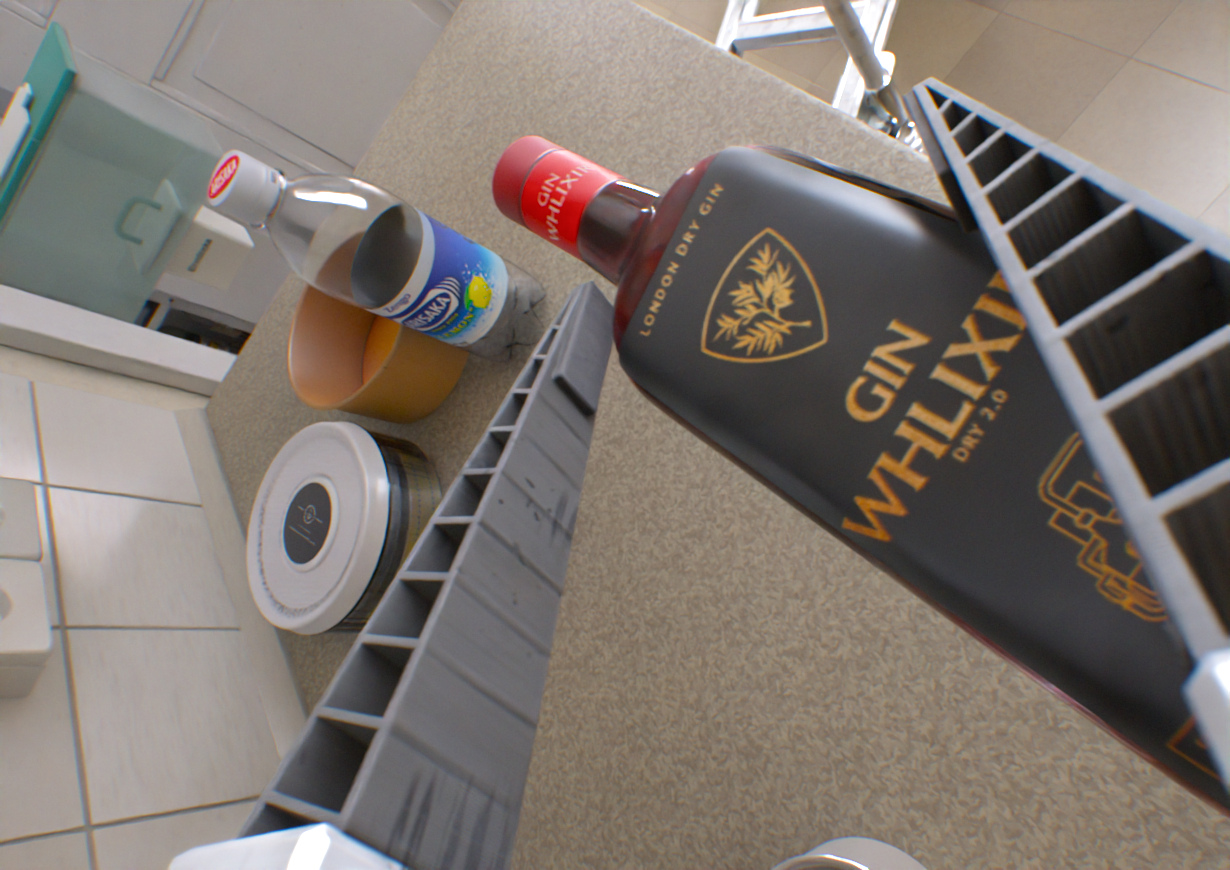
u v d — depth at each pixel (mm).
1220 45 1119
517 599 100
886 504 109
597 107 556
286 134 1453
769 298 121
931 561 105
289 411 715
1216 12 1133
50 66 521
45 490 615
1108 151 1177
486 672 91
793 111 451
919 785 329
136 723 507
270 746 558
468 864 79
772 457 120
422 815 77
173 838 464
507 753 89
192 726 531
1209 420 53
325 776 87
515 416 128
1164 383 51
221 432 786
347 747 90
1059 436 97
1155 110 1151
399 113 723
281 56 1363
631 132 529
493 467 121
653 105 522
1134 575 91
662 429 454
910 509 107
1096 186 72
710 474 427
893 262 110
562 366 129
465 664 89
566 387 129
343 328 638
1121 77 1190
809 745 361
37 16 1142
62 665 506
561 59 595
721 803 380
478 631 93
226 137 1386
